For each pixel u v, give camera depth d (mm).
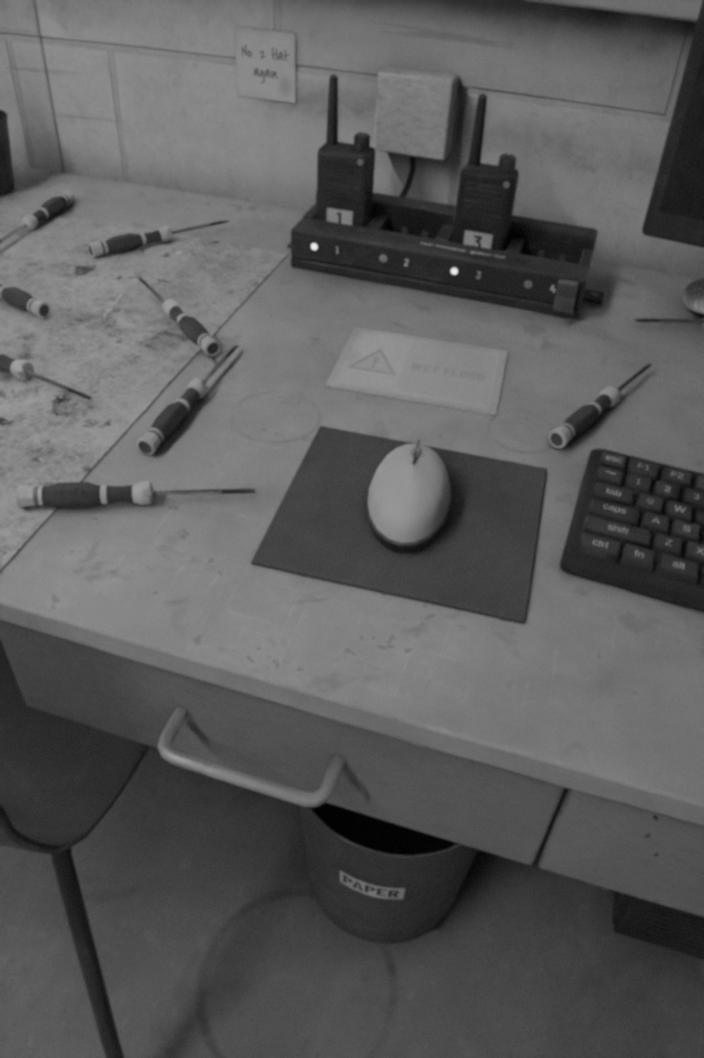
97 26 996
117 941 1077
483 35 878
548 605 557
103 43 1007
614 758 470
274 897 1132
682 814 461
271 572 569
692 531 586
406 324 836
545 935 1107
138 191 1074
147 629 526
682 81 724
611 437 705
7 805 738
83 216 1007
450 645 527
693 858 523
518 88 901
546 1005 1041
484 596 556
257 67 970
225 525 602
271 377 752
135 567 566
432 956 1082
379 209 931
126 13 976
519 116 919
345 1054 991
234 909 1117
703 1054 1003
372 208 932
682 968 1080
